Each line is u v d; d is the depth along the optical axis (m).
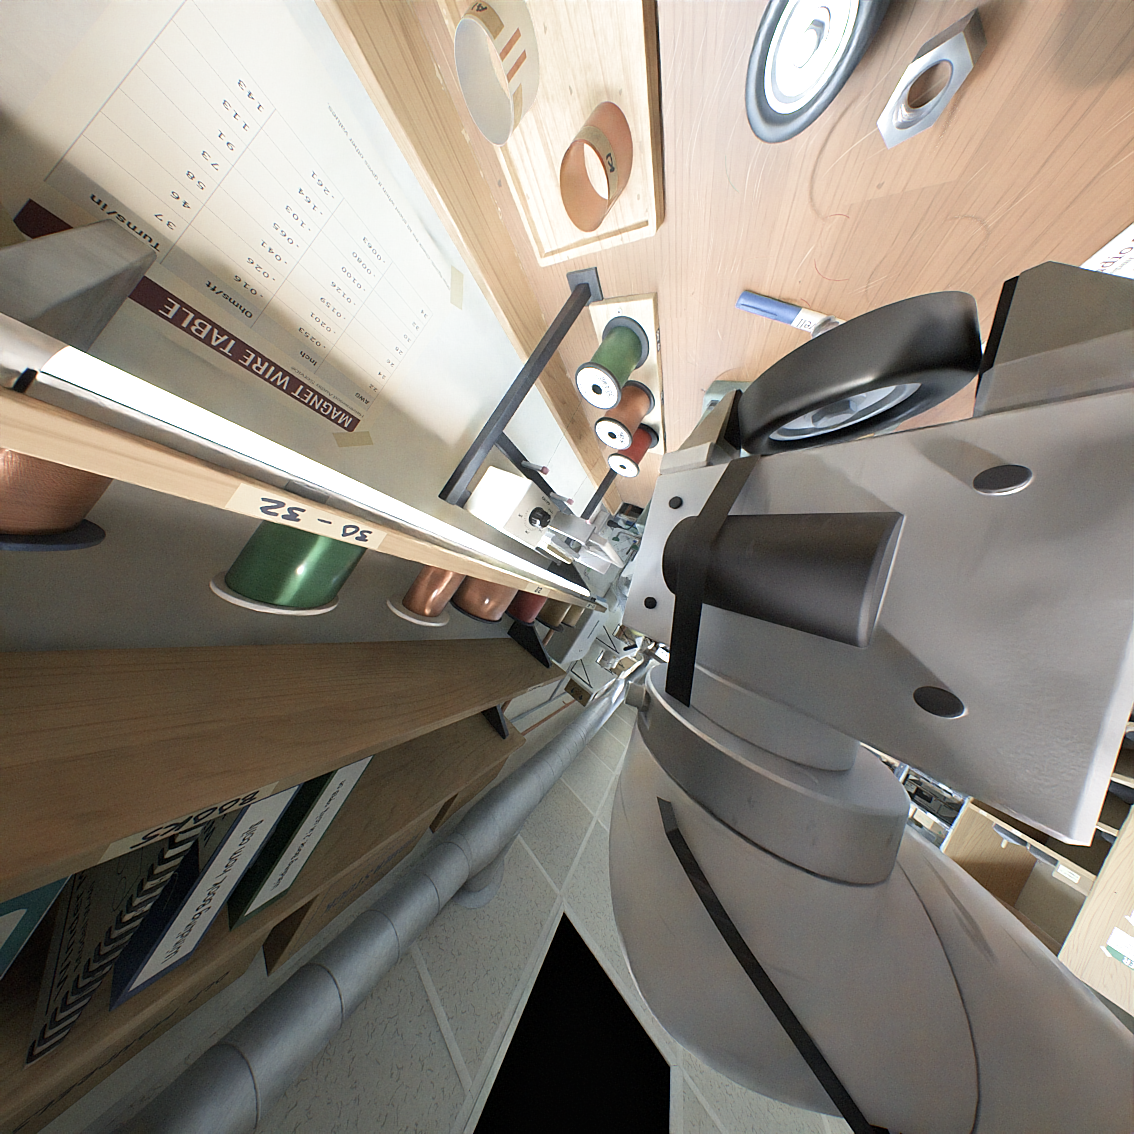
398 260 0.288
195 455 0.125
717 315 0.297
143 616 0.268
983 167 0.159
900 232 0.192
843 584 0.056
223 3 0.174
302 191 0.226
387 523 0.208
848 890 0.060
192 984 0.250
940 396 0.081
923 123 0.149
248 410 0.259
